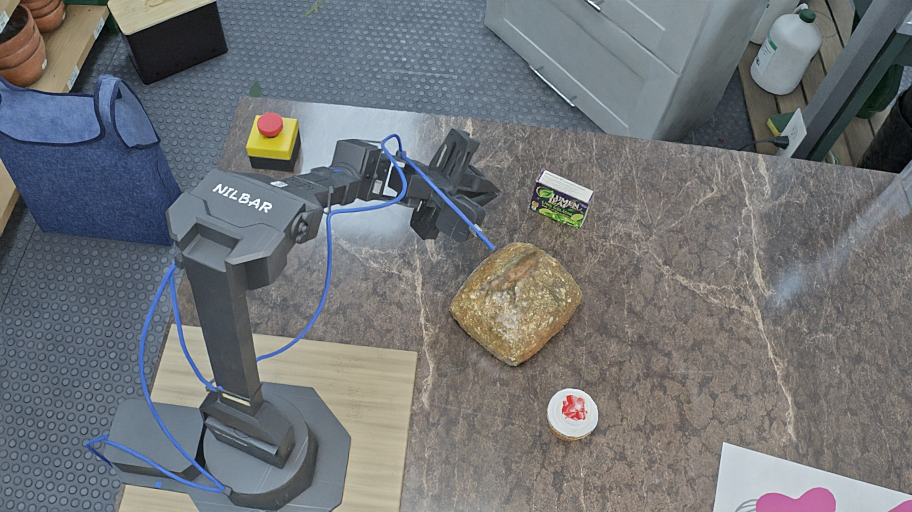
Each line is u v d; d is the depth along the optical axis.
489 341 0.969
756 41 2.308
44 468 1.602
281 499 0.830
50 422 1.661
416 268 1.069
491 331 0.963
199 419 0.860
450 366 0.992
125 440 0.839
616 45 1.993
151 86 2.243
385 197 0.906
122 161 1.644
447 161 0.955
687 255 1.111
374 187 0.841
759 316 1.061
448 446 0.933
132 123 1.765
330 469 0.884
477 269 1.007
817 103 1.570
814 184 1.205
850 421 0.979
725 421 0.971
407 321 1.023
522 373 0.992
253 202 0.577
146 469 0.835
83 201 1.797
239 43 2.364
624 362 1.010
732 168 1.210
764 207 1.171
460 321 0.990
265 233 0.553
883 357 1.036
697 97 2.080
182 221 0.550
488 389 0.977
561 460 0.931
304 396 0.931
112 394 1.710
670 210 1.154
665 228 1.135
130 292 1.859
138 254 1.920
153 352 1.776
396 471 0.897
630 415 0.969
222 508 0.849
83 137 1.831
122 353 1.768
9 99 1.678
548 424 0.956
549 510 0.896
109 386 1.720
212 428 0.777
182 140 2.134
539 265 0.986
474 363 0.996
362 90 2.279
